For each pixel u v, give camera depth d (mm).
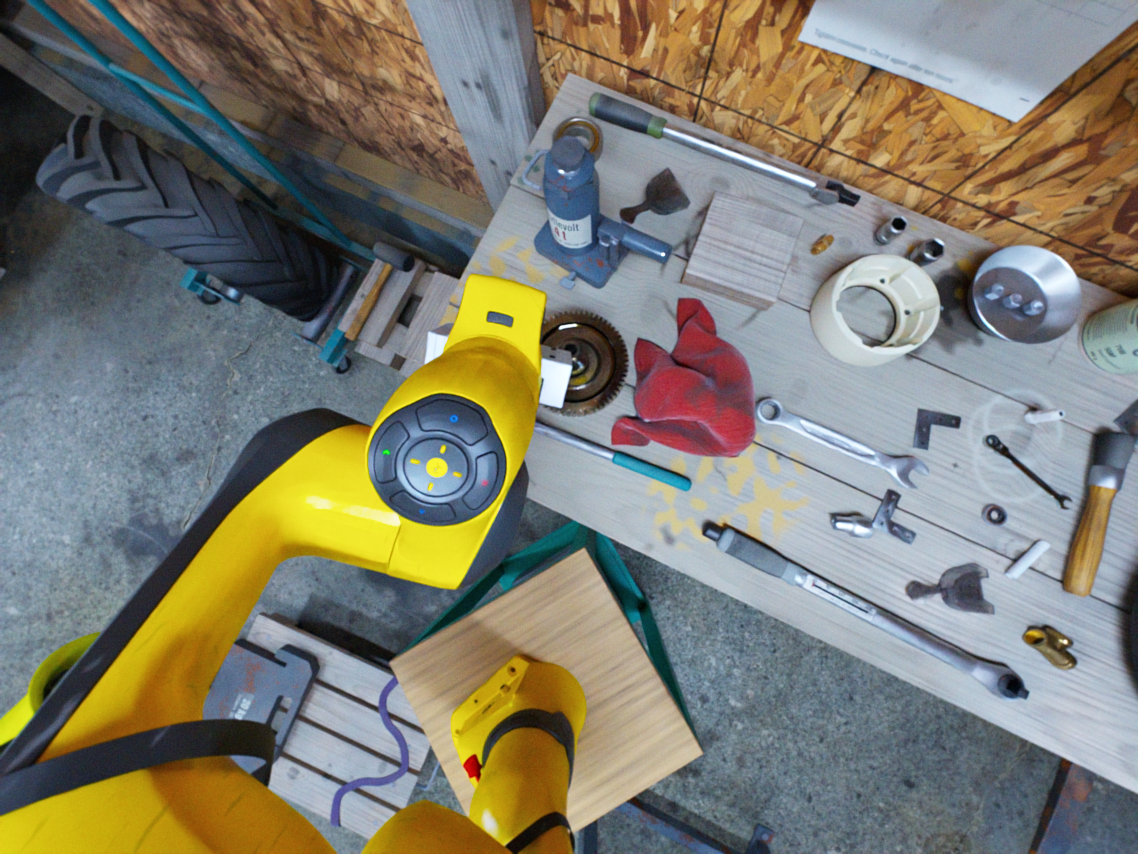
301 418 260
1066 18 392
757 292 581
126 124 1672
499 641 677
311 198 1608
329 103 1120
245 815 132
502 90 718
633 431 595
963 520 579
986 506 578
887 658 563
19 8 1379
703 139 626
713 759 1365
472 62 690
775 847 1333
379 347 1288
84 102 1623
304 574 1464
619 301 626
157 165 931
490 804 438
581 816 647
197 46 1147
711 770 1362
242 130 1365
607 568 1294
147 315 1583
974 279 573
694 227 635
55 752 131
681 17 541
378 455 197
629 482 597
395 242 1587
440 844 332
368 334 1269
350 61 918
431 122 997
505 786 444
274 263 1091
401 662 678
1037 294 597
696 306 612
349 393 1529
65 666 1204
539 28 644
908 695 1370
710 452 556
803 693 1379
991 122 498
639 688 664
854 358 583
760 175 641
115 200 912
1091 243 579
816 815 1339
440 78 758
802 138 622
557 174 473
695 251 589
